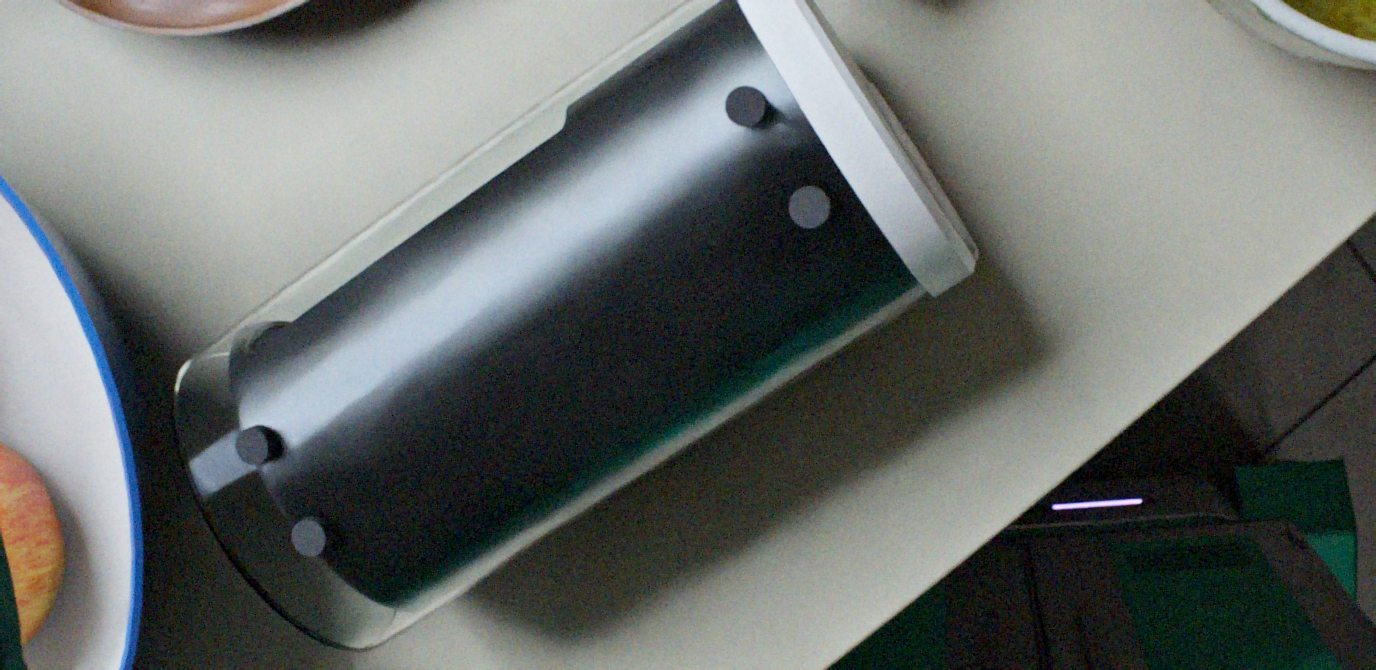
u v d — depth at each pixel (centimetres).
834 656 45.9
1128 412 43.5
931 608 94.9
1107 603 92.2
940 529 44.9
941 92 43.1
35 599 45.5
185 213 47.4
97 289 44.5
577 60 44.7
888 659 86.6
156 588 49.4
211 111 46.8
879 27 43.2
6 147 48.2
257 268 47.2
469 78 45.3
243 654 49.2
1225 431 130.7
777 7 35.2
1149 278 42.9
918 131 43.4
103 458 47.3
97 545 47.7
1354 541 115.7
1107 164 42.7
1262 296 42.4
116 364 41.3
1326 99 41.3
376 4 45.4
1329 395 128.9
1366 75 41.1
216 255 47.4
